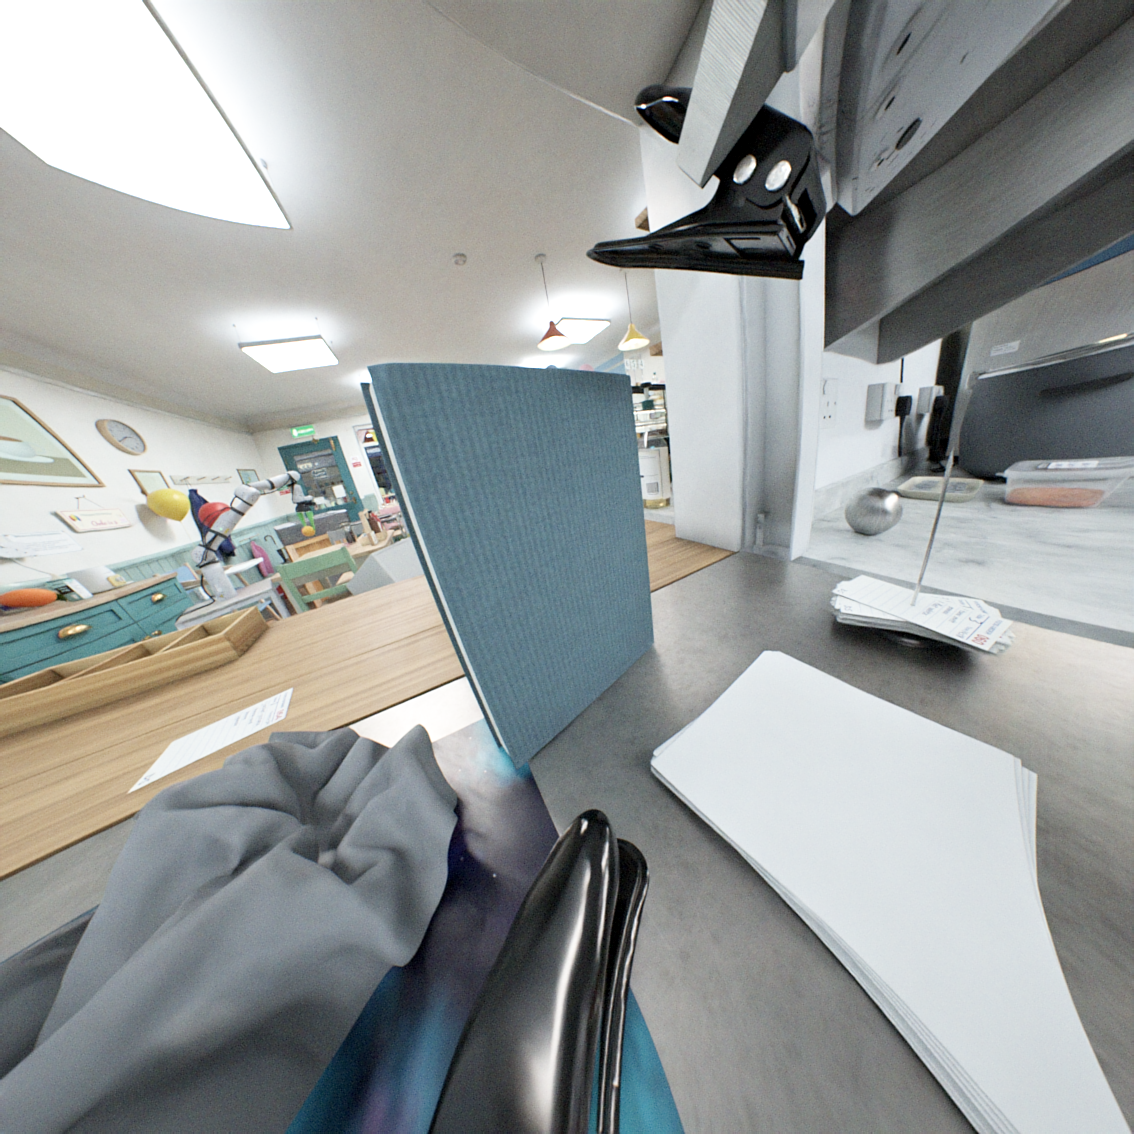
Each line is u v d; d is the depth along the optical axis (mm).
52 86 736
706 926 114
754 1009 91
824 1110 77
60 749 274
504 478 161
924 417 910
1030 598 256
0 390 1491
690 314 420
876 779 144
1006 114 249
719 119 83
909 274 321
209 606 1379
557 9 257
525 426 164
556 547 196
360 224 1329
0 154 965
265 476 3968
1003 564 318
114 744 267
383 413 116
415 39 785
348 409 4369
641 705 242
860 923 98
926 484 649
